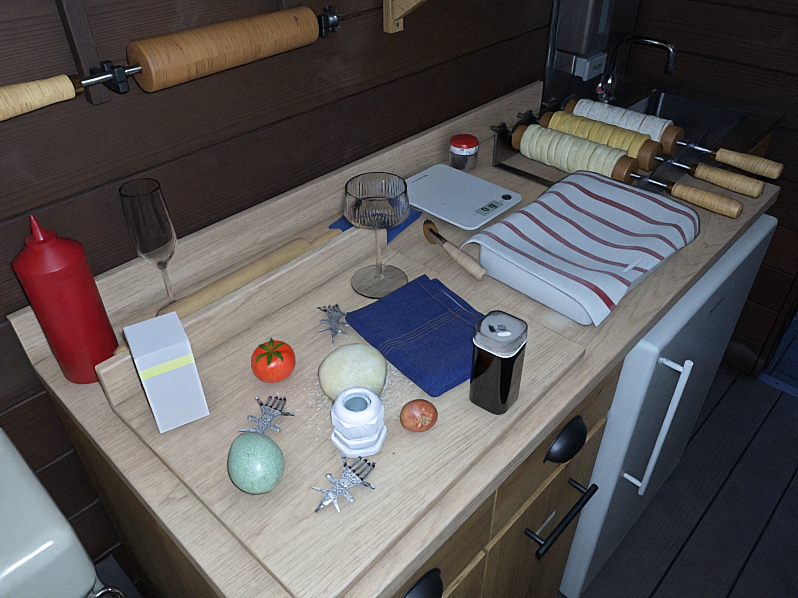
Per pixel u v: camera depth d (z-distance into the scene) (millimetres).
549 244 1025
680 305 1055
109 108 831
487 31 1341
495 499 818
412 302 941
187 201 977
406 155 1286
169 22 841
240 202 1053
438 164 1332
